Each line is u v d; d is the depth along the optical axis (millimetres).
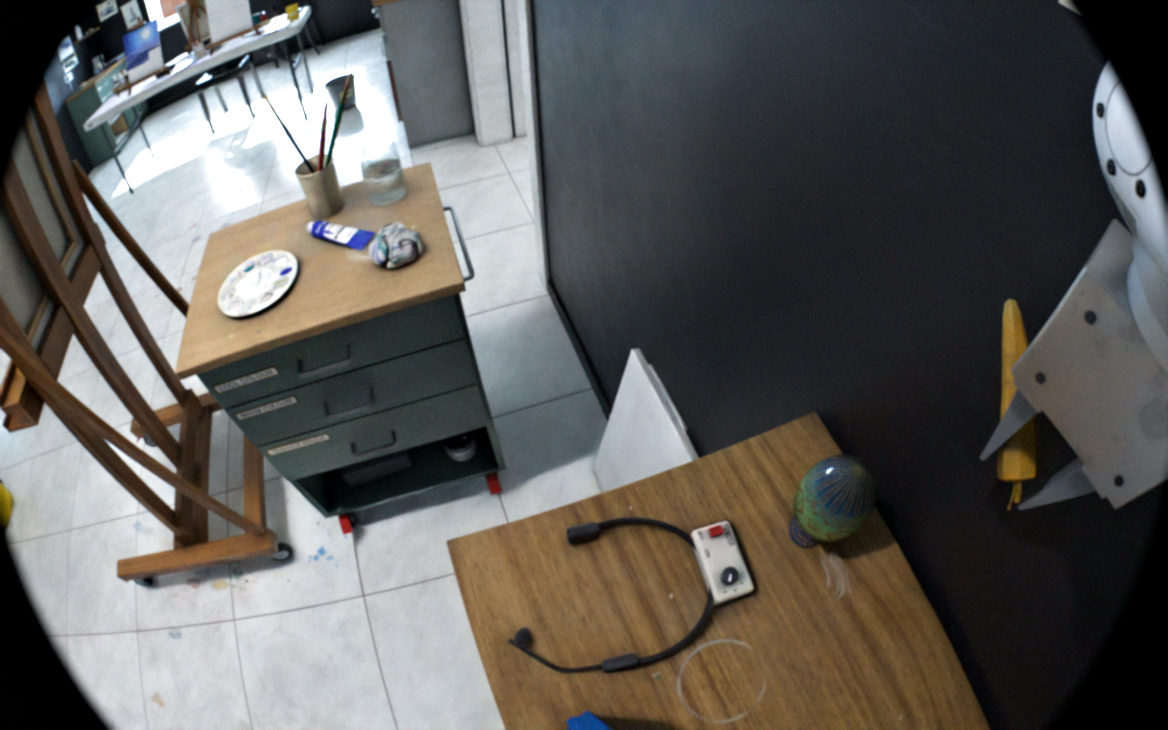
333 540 1344
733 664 399
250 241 935
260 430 926
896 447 456
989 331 317
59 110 2696
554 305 1893
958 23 245
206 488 1296
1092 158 188
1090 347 143
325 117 763
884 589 429
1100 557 219
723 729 360
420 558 1323
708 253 740
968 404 353
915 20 280
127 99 2301
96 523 1282
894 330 426
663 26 635
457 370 1007
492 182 2445
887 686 364
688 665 402
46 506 1282
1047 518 275
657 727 366
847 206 441
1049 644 260
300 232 939
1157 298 95
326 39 4554
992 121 256
